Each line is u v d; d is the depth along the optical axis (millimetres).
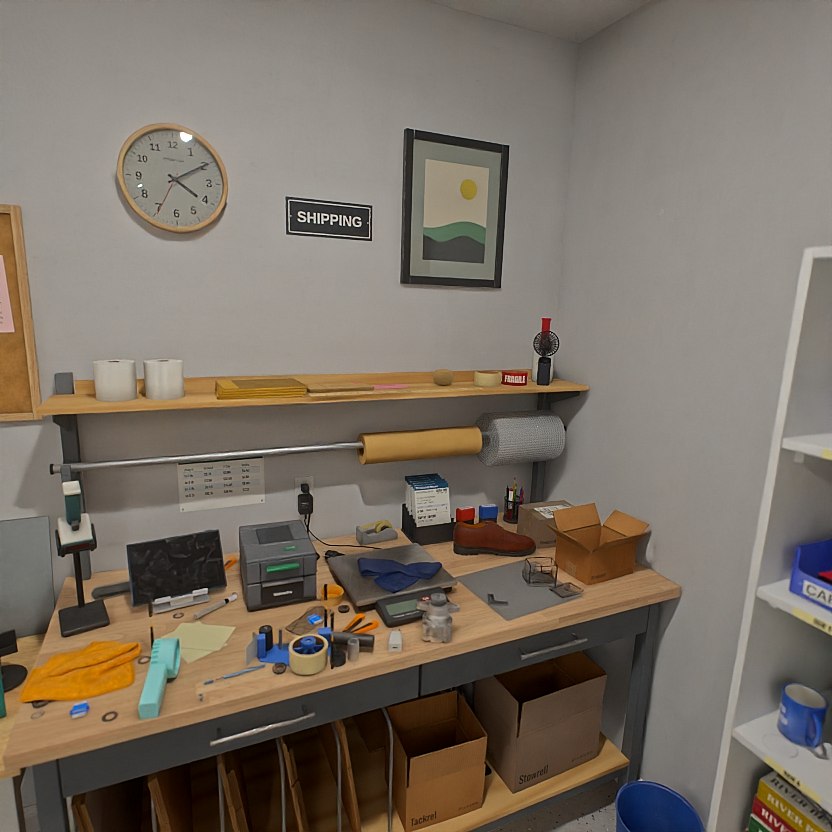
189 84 1635
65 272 1602
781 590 1141
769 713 1271
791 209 1445
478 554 1999
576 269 2213
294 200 1816
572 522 1951
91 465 1600
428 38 1892
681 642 1842
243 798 1556
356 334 1996
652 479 1917
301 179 1815
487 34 1973
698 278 1708
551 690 2182
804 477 1142
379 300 2006
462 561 1941
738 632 1650
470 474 2319
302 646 1346
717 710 1731
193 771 1868
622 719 2115
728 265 1615
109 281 1651
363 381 1978
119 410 1488
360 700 1447
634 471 1991
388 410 2107
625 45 1921
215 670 1337
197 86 1644
